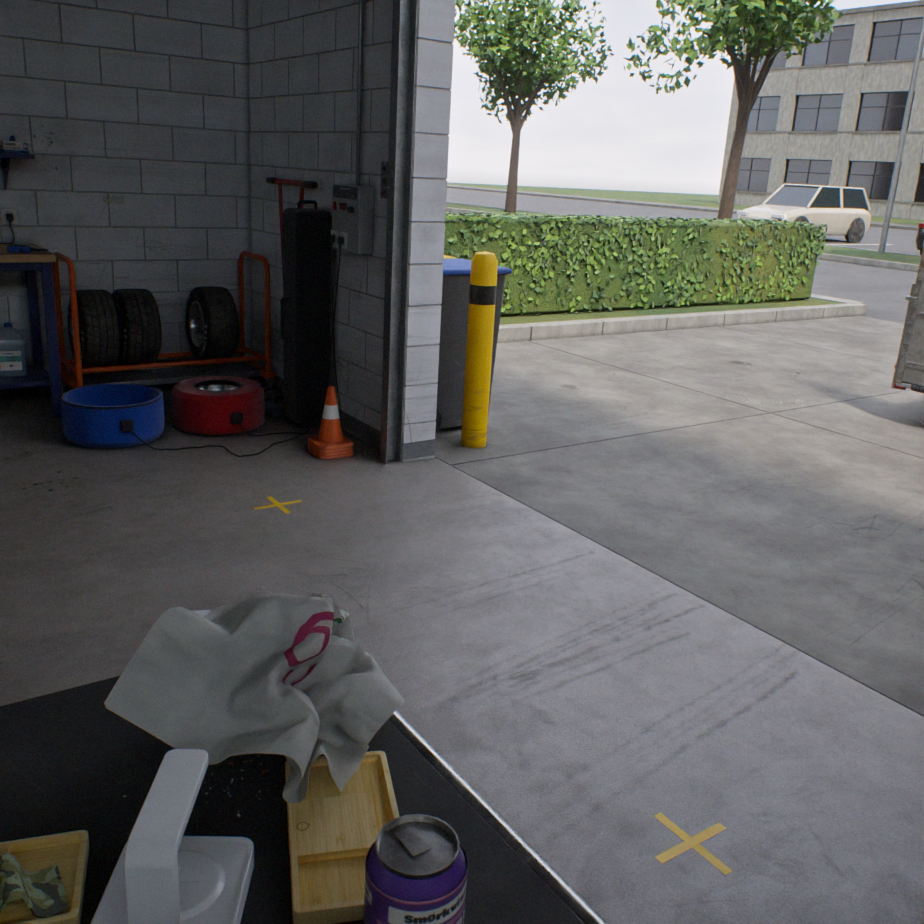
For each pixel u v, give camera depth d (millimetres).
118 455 4465
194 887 661
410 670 2716
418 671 2713
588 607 3175
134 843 594
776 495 4435
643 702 2619
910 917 1897
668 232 9502
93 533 3549
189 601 3056
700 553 3691
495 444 4996
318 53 4837
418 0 3981
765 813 2186
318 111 4904
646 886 1939
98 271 5459
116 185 5384
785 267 10769
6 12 4838
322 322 4973
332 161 4840
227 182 5752
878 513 4267
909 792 2293
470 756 2335
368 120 4470
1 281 5176
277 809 777
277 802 785
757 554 3714
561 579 3382
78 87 5129
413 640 2888
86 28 5071
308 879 692
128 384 4927
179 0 5303
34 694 2491
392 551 3542
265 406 5260
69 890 670
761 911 1890
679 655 2890
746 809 2196
